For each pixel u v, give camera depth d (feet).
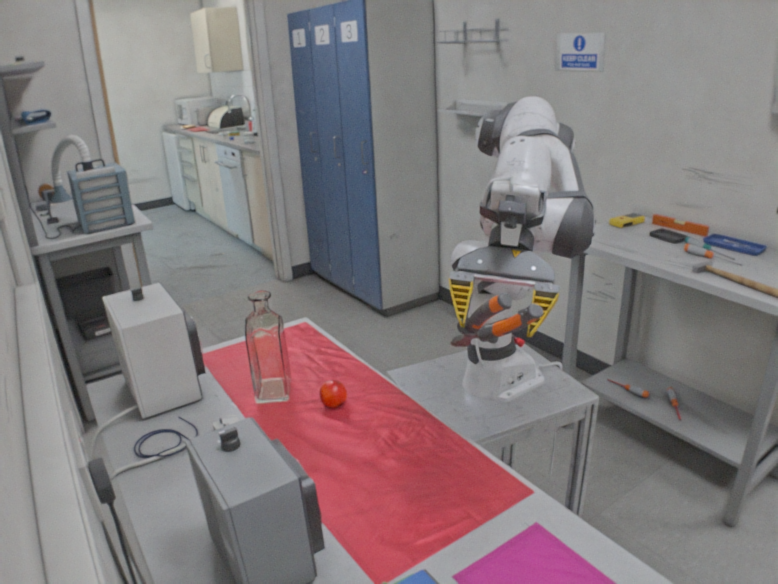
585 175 8.295
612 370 8.051
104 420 3.708
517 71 8.816
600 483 6.868
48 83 9.504
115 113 19.371
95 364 8.457
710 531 5.991
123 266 11.033
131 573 2.484
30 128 6.770
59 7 9.199
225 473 2.277
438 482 3.074
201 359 3.938
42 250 7.270
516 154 2.785
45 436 2.114
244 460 2.351
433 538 2.709
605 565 2.492
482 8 9.035
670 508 6.379
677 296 7.532
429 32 10.063
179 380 3.748
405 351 10.209
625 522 6.244
